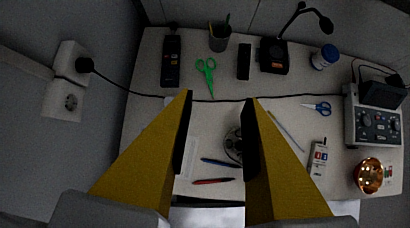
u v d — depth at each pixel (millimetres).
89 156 446
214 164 518
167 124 52
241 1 454
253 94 554
